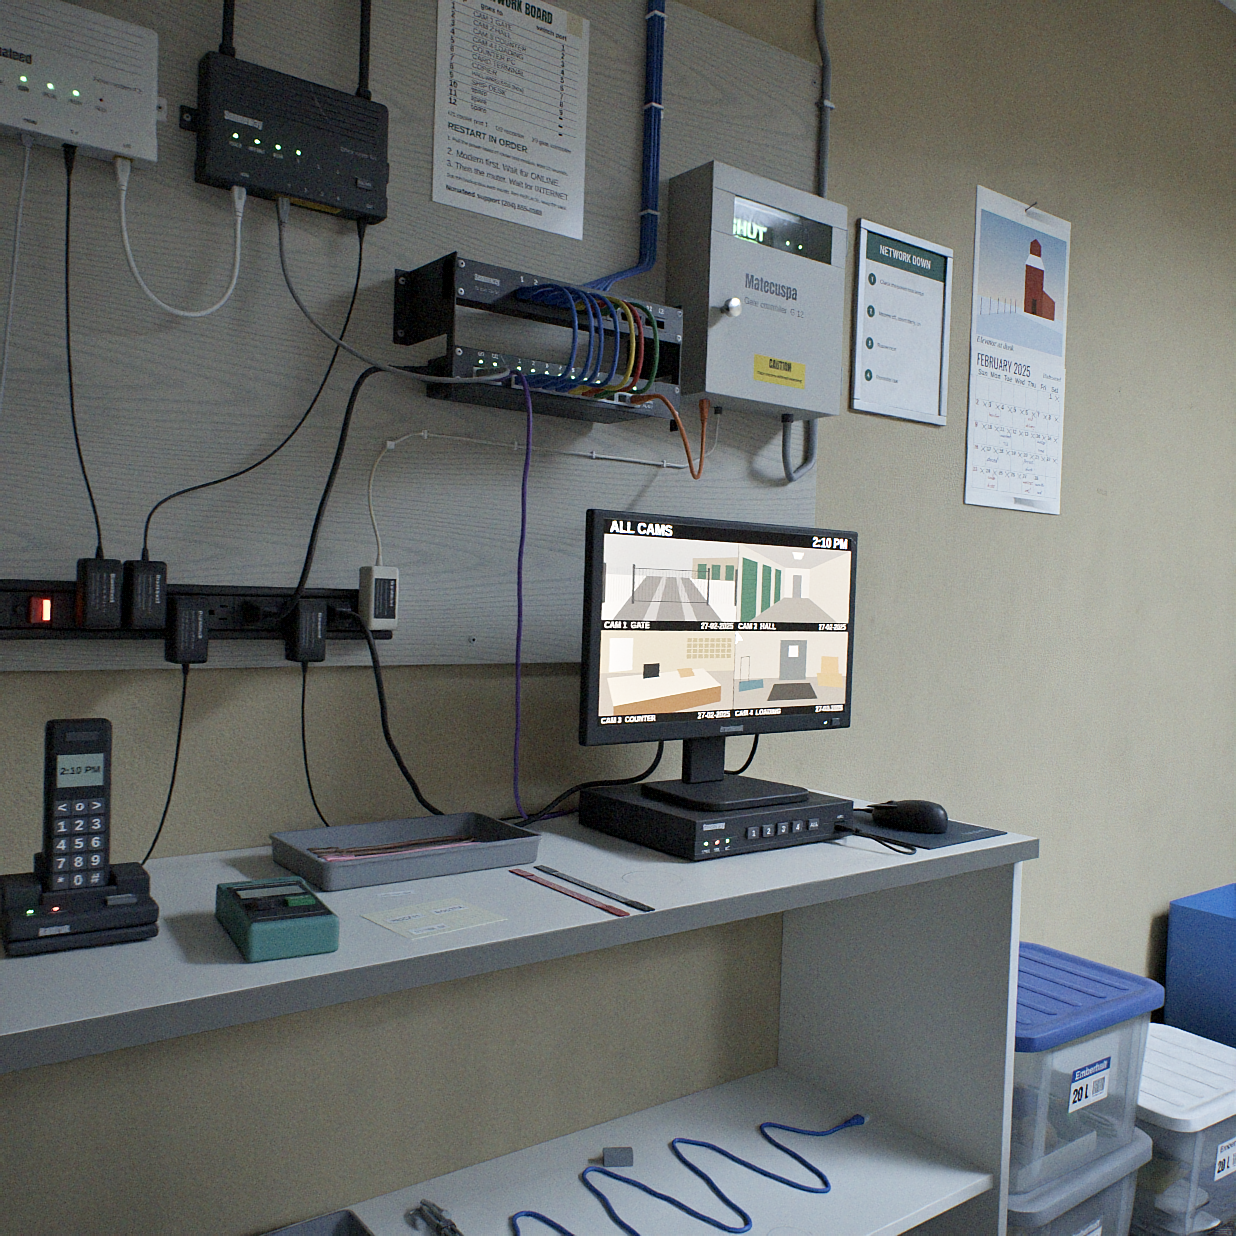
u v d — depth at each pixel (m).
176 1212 1.205
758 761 1.709
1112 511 2.295
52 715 1.111
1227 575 2.613
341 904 1.031
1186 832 2.545
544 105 1.403
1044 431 2.127
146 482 1.137
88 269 1.096
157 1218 1.193
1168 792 2.486
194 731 1.195
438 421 1.334
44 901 0.895
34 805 1.104
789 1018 1.741
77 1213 1.144
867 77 1.793
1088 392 2.222
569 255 1.438
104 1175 1.159
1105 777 2.322
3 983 0.806
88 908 0.889
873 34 1.797
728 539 1.353
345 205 1.215
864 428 1.824
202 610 1.108
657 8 1.484
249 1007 0.812
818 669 1.459
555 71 1.411
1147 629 2.401
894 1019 1.581
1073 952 2.276
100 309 1.104
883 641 1.875
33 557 1.078
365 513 1.283
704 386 1.469
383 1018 1.344
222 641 1.190
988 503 2.029
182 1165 1.207
